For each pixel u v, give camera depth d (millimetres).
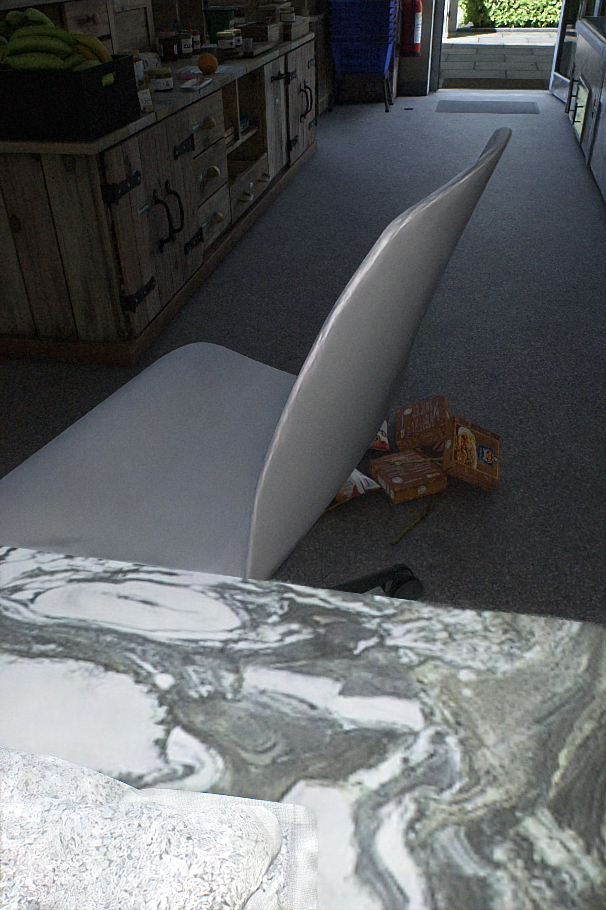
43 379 2127
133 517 854
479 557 1469
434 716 334
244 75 3209
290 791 306
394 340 661
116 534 830
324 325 525
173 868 228
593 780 307
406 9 5389
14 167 1935
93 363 2201
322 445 661
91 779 279
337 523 1567
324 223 3246
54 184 1937
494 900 269
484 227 3149
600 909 265
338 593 399
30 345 2211
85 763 319
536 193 3553
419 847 286
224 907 221
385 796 304
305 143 4083
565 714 333
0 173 1953
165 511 868
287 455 612
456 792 304
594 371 2084
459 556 1473
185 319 2445
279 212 3397
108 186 1929
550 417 1890
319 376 561
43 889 229
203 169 2601
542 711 335
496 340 2260
